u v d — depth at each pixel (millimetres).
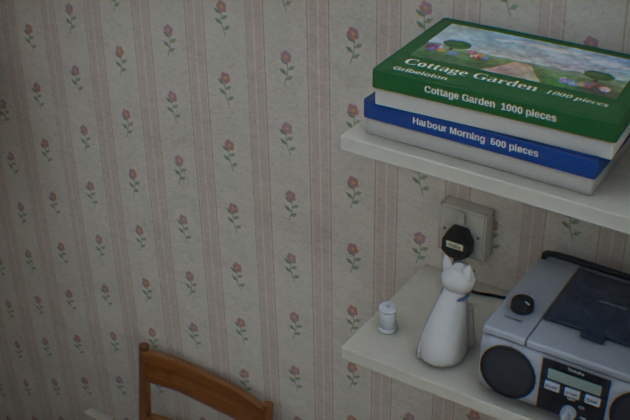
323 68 1676
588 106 1191
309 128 1749
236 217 1950
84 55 2007
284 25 1684
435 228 1684
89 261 2298
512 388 1382
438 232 1642
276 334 2029
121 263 2229
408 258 1745
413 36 1548
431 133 1298
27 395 2763
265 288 1989
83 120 2095
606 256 1514
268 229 1913
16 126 2245
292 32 1680
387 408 1936
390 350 1522
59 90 2100
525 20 1427
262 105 1788
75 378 2563
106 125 2058
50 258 2389
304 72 1702
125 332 2336
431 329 1463
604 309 1386
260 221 1916
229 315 2088
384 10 1558
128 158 2061
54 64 2074
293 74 1718
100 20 1936
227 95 1827
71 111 2106
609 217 1174
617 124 1151
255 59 1752
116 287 2279
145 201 2088
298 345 2005
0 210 2432
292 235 1883
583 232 1520
